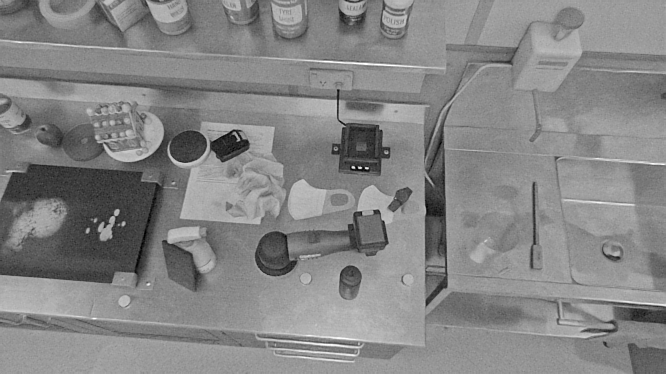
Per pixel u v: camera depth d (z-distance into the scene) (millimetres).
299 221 1373
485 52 1210
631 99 1319
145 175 1397
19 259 1300
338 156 1464
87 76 1450
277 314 1261
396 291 1284
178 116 1532
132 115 1339
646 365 1934
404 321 1250
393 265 1315
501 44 1184
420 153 1466
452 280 1296
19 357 2077
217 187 1422
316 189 1414
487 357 2058
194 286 1264
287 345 1791
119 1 952
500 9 1084
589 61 1209
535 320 1948
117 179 1401
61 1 1041
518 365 2043
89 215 1353
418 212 1381
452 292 2000
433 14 1018
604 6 1054
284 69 1272
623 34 1123
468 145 1476
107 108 1278
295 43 987
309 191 1410
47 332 2121
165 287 1295
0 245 1317
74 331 1933
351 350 1762
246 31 1002
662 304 1264
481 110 1422
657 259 1588
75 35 1001
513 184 1418
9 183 1399
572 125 1454
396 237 1350
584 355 2059
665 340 1282
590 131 1475
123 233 1329
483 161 1452
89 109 1268
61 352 2084
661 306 1270
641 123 1416
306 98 1438
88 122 1525
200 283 1299
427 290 2004
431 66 958
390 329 1242
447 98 1397
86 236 1326
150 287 1291
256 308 1268
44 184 1396
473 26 1135
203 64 1283
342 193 1410
